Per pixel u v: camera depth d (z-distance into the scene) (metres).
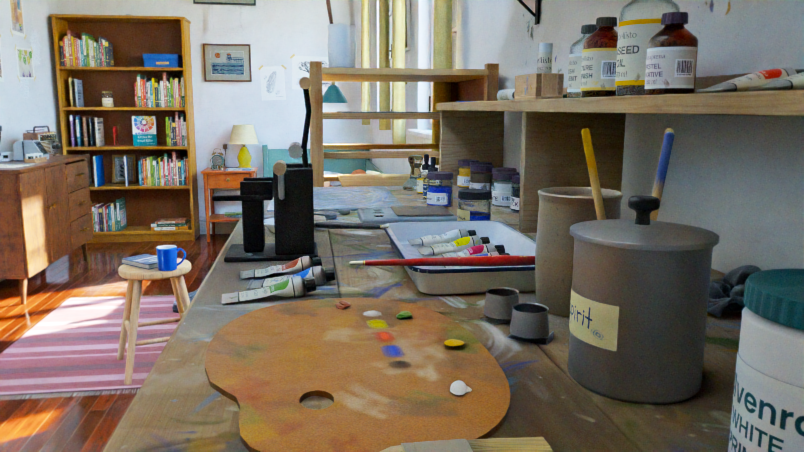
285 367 0.560
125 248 5.352
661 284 0.484
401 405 0.489
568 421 0.476
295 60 5.837
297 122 5.932
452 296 0.791
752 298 0.339
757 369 0.333
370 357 0.583
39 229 3.936
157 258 2.736
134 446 0.438
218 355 0.586
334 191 1.729
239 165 5.756
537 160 1.172
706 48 0.982
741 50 0.904
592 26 1.070
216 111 5.819
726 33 0.935
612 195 0.731
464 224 1.102
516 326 0.633
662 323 0.489
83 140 5.529
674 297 0.486
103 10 5.555
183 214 5.901
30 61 4.920
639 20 0.871
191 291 4.107
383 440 0.437
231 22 5.711
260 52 5.786
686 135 1.039
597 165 1.189
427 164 1.699
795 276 0.357
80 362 2.944
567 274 0.698
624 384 0.503
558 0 1.548
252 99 5.844
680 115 1.054
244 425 0.457
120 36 5.579
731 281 0.761
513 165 1.912
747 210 0.898
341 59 1.892
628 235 0.497
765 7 0.855
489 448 0.350
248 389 0.516
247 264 0.948
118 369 2.867
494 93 1.960
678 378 0.499
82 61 5.344
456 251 0.993
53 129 5.343
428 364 0.567
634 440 0.448
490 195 1.164
